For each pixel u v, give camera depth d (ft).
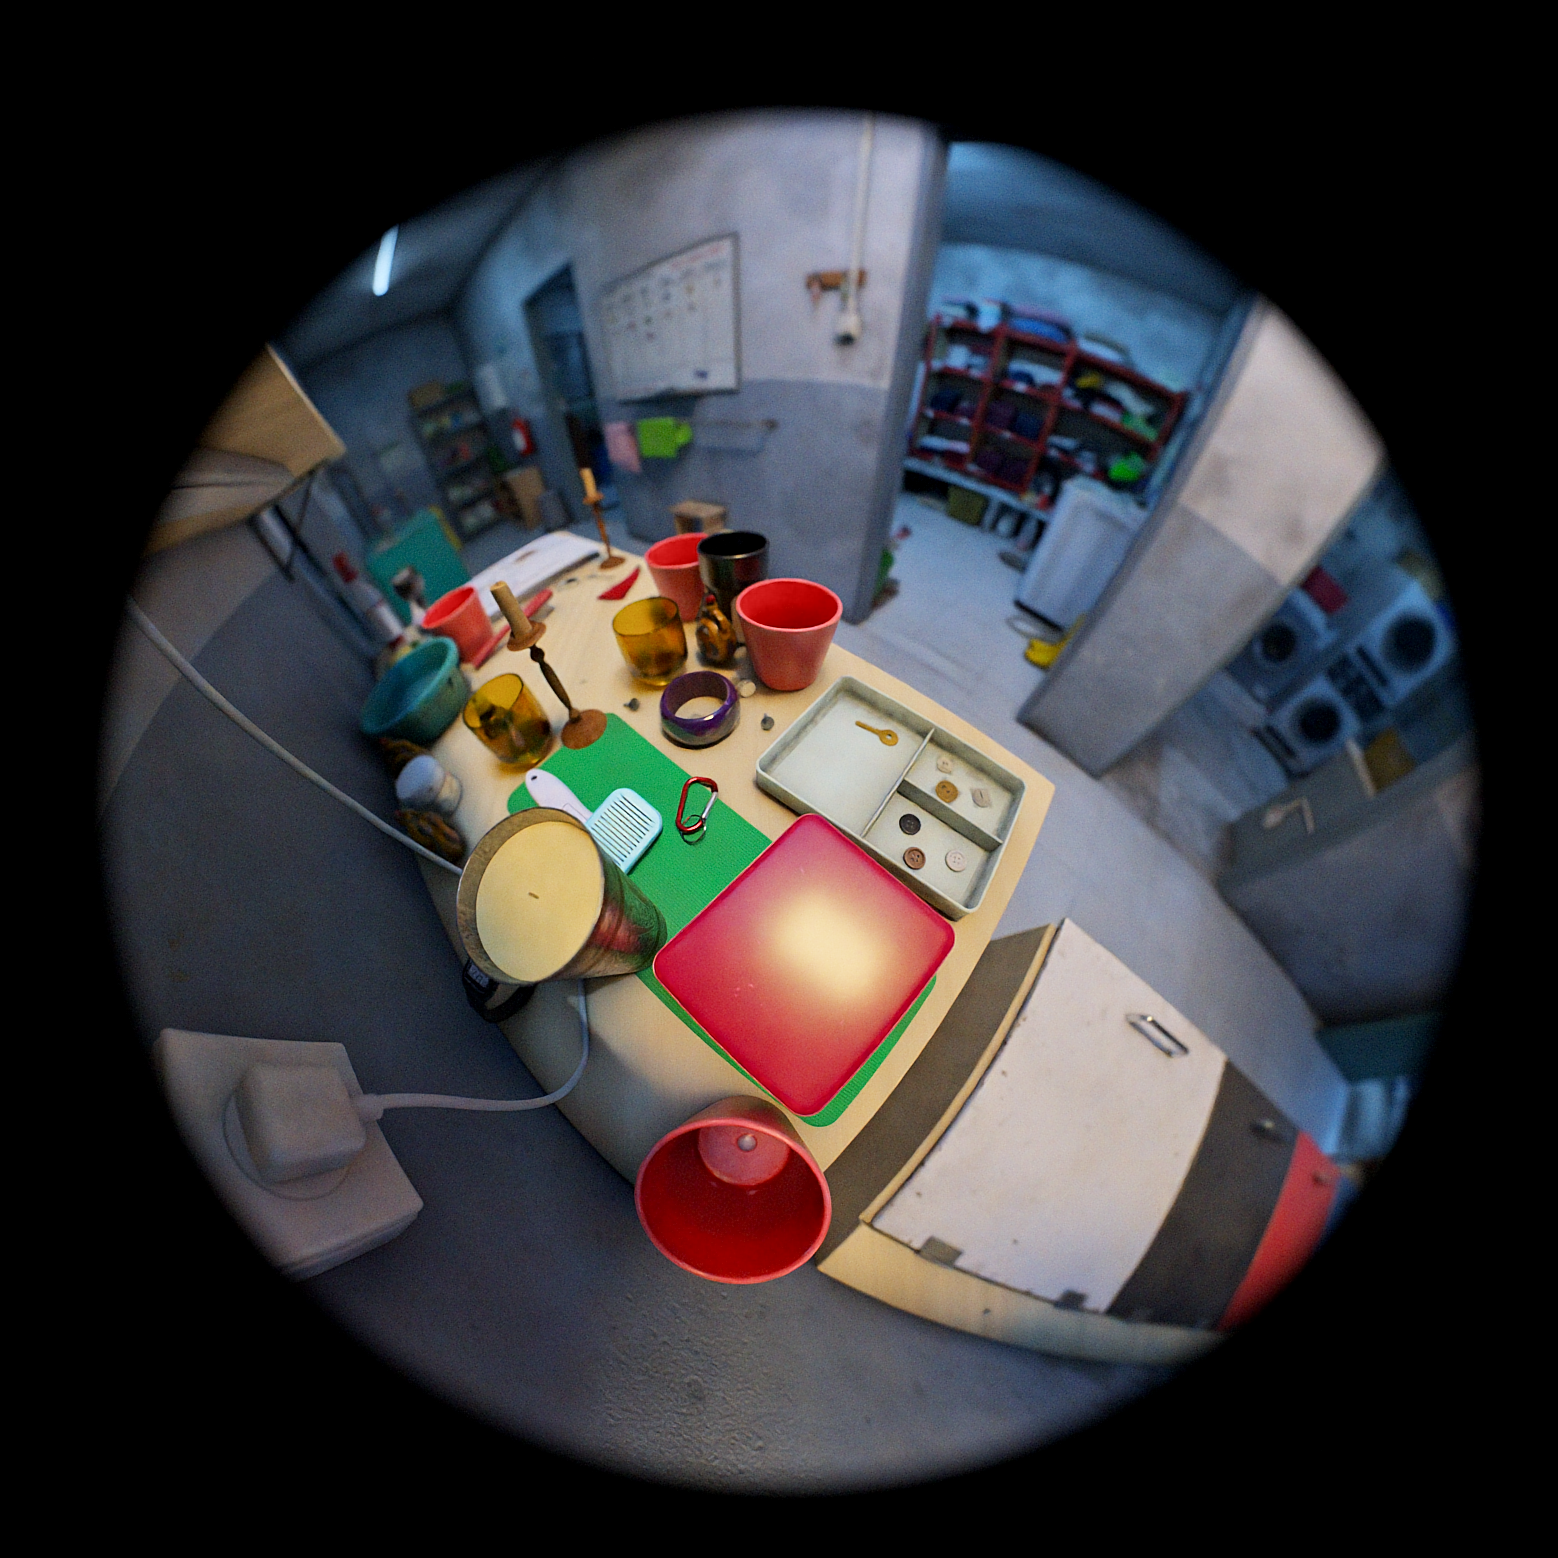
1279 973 2.685
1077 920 3.428
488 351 3.934
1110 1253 0.457
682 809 1.048
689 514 5.199
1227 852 3.819
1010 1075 0.894
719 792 1.121
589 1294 0.240
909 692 1.353
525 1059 0.714
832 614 1.164
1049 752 4.569
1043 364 4.596
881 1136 1.055
